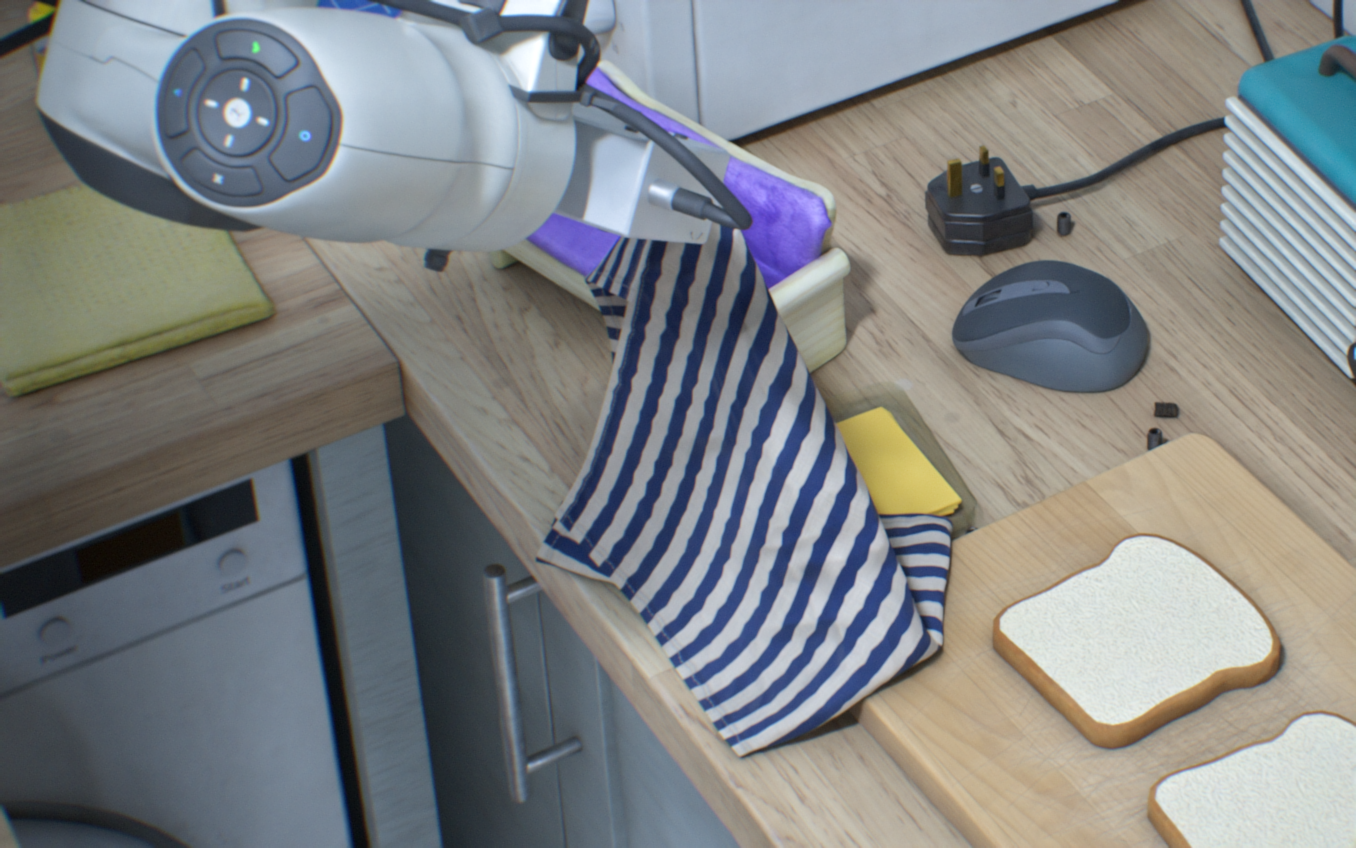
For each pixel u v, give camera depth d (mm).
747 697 1757
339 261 2031
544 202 1478
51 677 2046
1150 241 2042
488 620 2135
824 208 1906
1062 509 1835
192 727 2122
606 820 2062
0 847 1788
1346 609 1778
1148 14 2217
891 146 2113
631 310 1741
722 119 2081
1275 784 1669
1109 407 1931
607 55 2081
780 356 1705
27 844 2064
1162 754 1703
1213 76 2166
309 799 2205
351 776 2576
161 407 1935
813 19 2078
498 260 2017
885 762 1730
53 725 2064
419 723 2177
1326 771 1676
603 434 1800
